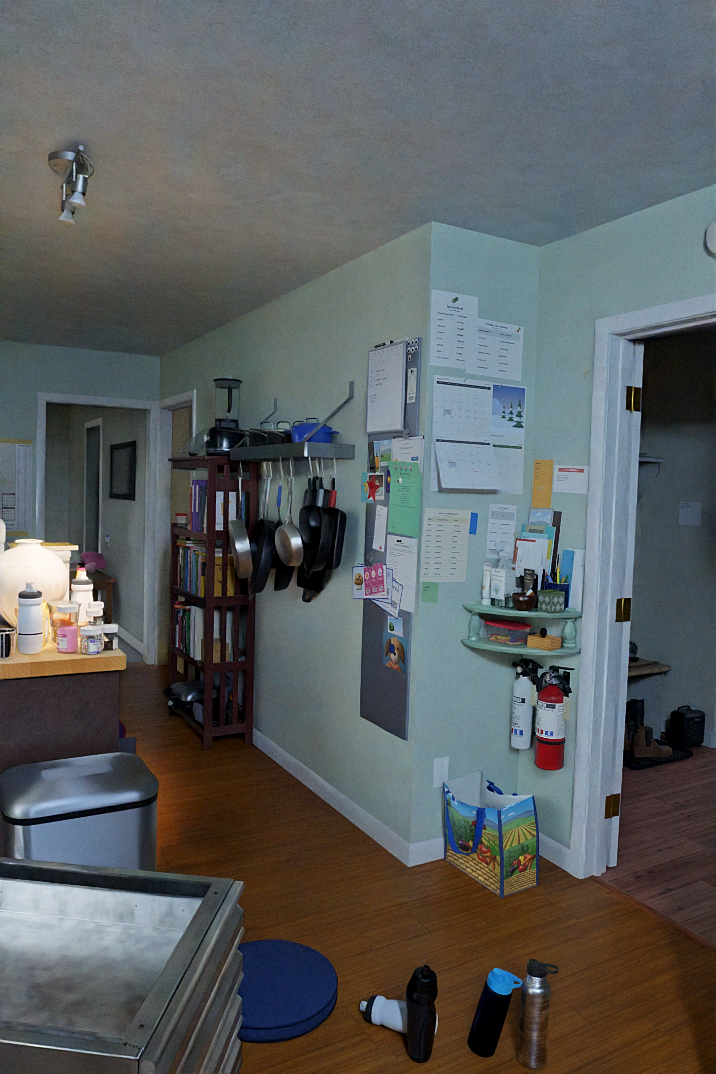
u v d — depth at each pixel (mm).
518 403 3083
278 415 4047
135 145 2256
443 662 2985
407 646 2958
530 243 3048
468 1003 2155
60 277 3753
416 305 2920
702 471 4530
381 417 3098
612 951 2422
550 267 3039
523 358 3084
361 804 3293
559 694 2896
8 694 2204
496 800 2901
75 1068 1107
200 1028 1319
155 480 6085
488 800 2965
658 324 2592
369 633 3208
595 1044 1998
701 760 4247
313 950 2308
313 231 2987
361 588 3248
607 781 2918
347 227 2930
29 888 1608
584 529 2889
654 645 4832
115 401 5894
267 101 1977
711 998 2193
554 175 2385
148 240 3149
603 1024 2077
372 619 3187
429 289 2845
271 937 2454
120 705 4991
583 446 2892
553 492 3031
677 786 3851
